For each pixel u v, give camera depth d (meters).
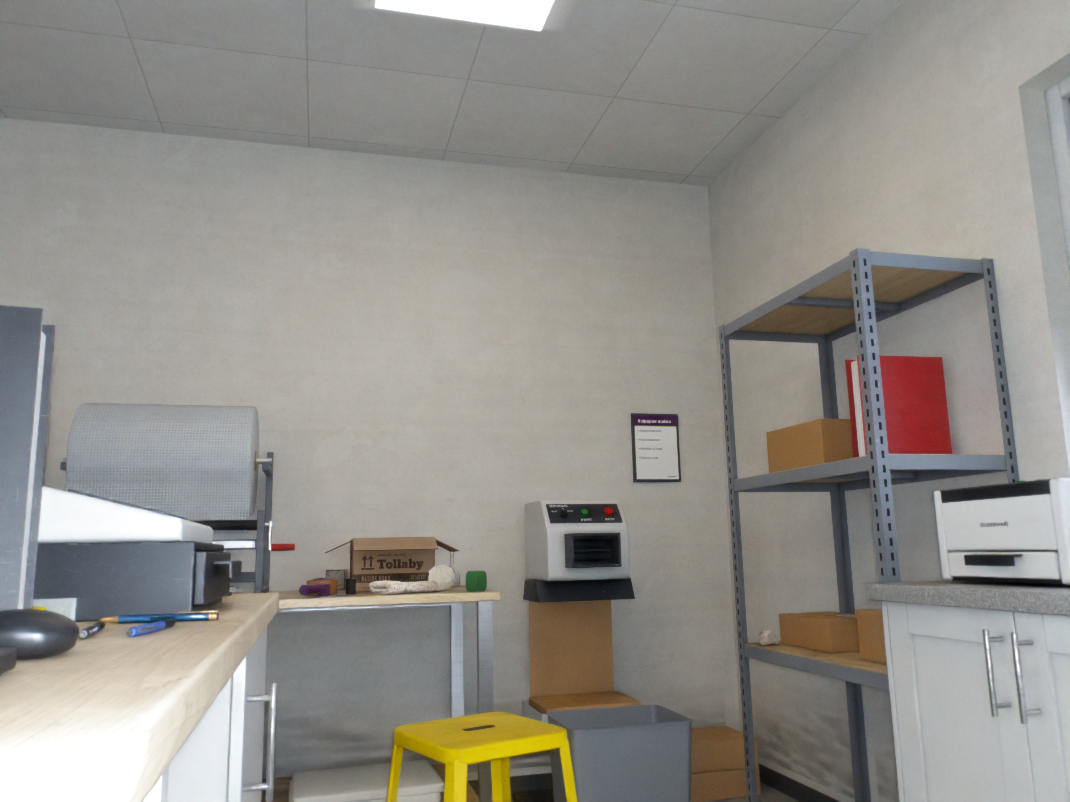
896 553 2.176
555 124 3.605
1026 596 1.600
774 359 3.587
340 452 3.562
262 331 3.567
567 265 3.982
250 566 3.393
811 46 3.083
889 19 2.903
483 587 2.969
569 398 3.868
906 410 2.492
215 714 1.206
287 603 2.730
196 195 3.596
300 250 3.669
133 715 0.419
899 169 2.834
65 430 3.307
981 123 2.484
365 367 3.652
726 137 3.754
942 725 1.872
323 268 3.681
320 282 3.667
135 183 3.540
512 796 3.412
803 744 3.307
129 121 3.503
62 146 3.491
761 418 3.681
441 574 3.057
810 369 3.321
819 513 3.238
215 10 2.805
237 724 1.229
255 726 1.487
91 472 2.885
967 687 1.803
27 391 0.795
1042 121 2.354
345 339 3.651
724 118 3.587
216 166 3.640
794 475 2.595
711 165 4.026
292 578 3.426
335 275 3.689
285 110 3.444
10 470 0.779
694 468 3.967
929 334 2.675
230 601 1.494
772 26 2.959
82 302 3.405
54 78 3.179
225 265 3.576
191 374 3.464
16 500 0.777
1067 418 2.194
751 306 3.790
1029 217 2.306
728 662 3.841
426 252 3.815
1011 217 2.367
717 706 3.792
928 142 2.700
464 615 3.576
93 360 3.377
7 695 0.492
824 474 2.442
